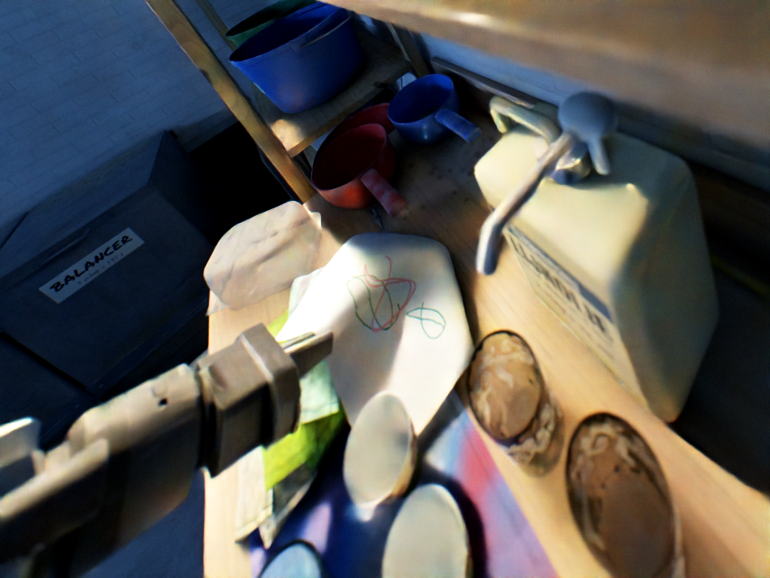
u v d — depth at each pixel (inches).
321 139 52.22
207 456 11.55
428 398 15.21
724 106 3.37
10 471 9.25
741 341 13.79
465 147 28.83
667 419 12.30
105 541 9.44
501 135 28.50
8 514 8.24
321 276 19.87
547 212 11.67
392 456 13.96
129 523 9.79
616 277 9.60
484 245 8.48
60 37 61.00
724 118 3.44
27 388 46.20
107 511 9.52
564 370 14.95
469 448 13.96
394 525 11.30
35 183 60.61
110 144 65.79
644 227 10.28
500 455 13.53
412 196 26.39
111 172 59.91
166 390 11.59
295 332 16.58
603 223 10.65
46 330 46.81
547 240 11.50
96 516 9.37
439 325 17.01
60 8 60.73
